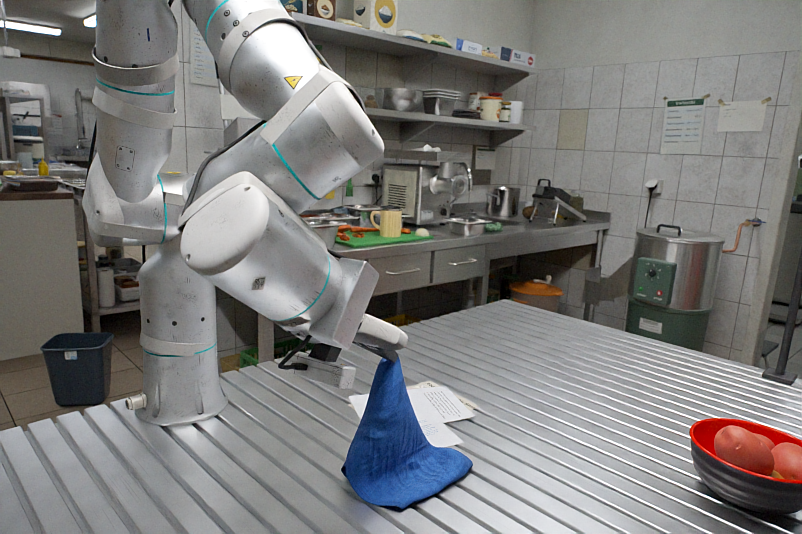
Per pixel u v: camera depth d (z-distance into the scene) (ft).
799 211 15.452
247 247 1.609
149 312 3.056
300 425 3.200
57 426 3.132
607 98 10.881
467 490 2.687
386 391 2.625
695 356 4.666
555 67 11.645
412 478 2.720
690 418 3.554
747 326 9.483
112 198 2.753
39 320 10.368
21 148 20.506
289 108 1.865
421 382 3.872
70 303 10.667
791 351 12.770
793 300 4.132
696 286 8.533
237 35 1.993
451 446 3.056
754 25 8.962
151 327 3.071
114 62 2.470
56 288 10.456
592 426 3.364
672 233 8.709
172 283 3.007
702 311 8.642
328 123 1.825
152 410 3.147
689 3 9.628
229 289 1.728
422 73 10.088
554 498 2.673
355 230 7.785
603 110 10.970
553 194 10.164
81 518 2.376
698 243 8.360
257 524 2.358
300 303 1.859
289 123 1.851
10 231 9.798
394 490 2.630
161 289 3.007
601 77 10.923
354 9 8.315
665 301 8.486
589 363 4.387
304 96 1.862
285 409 3.382
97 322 11.101
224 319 8.364
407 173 8.869
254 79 1.952
